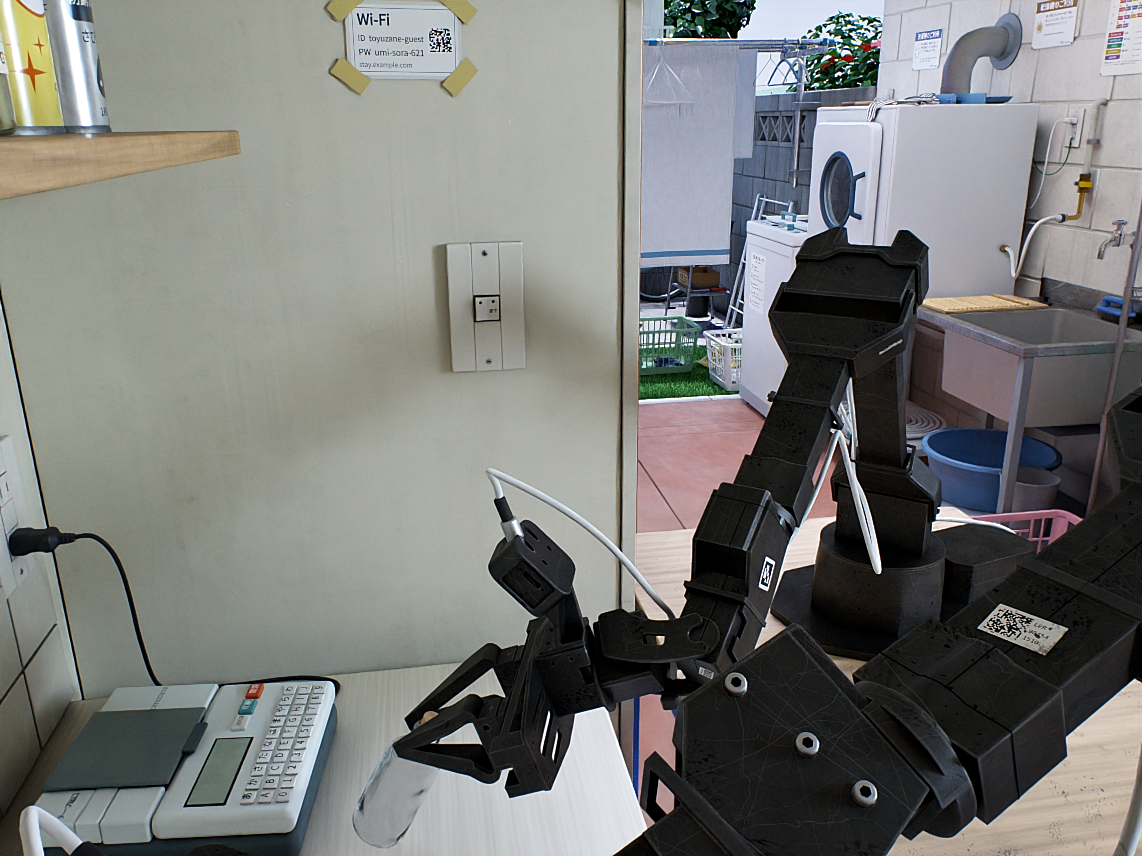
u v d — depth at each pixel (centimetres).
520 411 90.2
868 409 84.9
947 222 320.2
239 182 79.7
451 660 97.4
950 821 25.1
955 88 339.2
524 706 54.3
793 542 114.0
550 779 54.1
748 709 25.5
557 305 87.5
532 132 82.3
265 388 85.5
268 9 76.0
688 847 23.3
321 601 93.0
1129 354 265.4
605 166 84.3
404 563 93.2
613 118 83.1
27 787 76.0
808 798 24.0
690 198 500.2
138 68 75.8
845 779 24.2
